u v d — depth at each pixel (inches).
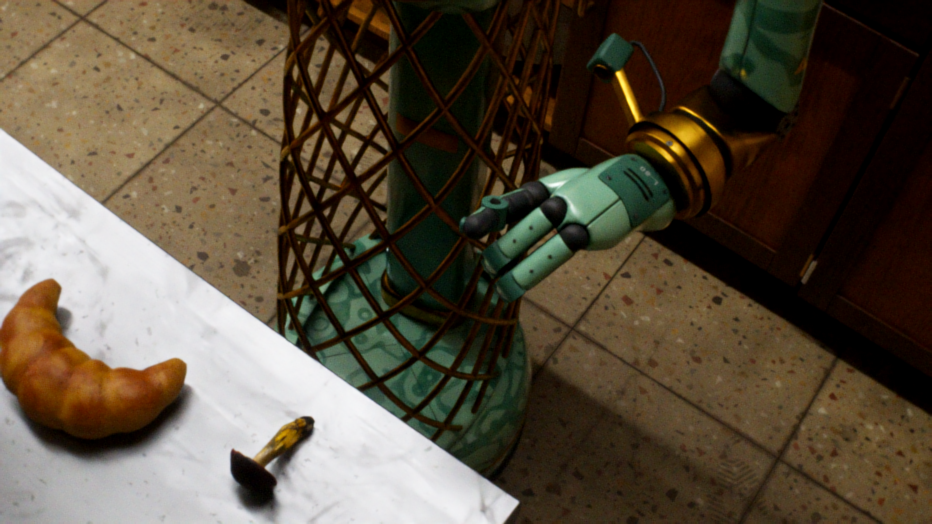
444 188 41.98
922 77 51.42
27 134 77.29
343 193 43.36
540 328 70.64
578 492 64.18
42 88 79.99
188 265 71.64
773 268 68.63
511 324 58.32
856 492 65.04
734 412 67.90
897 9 50.19
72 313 28.44
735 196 66.77
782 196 64.19
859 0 51.27
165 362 26.73
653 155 23.64
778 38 22.51
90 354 27.77
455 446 58.09
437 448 26.96
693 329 71.32
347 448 26.79
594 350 69.94
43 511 25.16
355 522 25.68
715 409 67.96
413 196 53.47
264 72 82.14
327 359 60.23
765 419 67.73
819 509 64.27
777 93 23.73
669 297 72.66
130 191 74.86
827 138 58.92
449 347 61.19
